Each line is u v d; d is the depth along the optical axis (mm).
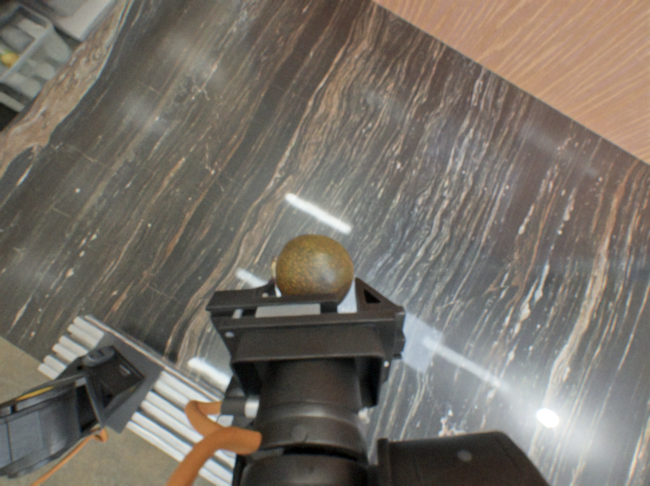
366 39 599
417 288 524
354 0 613
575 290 545
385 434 481
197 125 544
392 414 487
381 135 567
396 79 589
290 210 530
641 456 505
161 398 441
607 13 434
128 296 487
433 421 490
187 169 529
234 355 120
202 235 512
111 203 510
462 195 559
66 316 475
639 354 534
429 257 535
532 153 585
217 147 540
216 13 584
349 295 513
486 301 529
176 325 485
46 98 531
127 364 430
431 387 498
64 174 512
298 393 103
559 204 571
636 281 556
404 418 487
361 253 527
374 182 551
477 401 500
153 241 504
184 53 565
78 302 480
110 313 481
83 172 515
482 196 562
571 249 557
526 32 513
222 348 485
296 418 95
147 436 429
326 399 102
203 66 564
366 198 544
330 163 550
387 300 171
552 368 518
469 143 578
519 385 510
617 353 531
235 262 509
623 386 522
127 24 567
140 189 517
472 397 501
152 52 561
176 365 475
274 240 520
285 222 526
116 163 521
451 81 598
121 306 484
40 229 494
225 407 128
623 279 555
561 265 551
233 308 146
